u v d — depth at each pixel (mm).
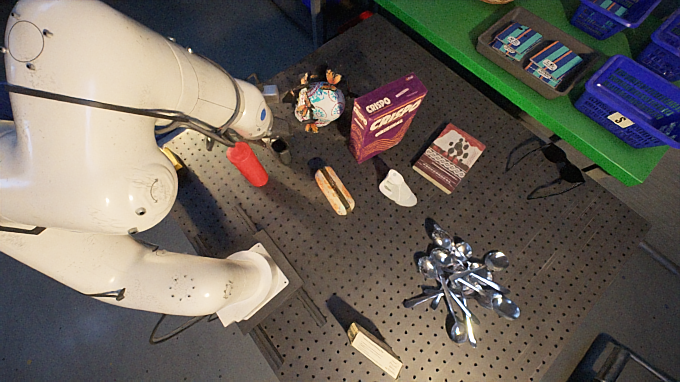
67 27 126
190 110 212
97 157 141
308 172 671
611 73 693
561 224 626
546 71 717
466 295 556
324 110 620
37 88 126
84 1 132
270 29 1913
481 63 761
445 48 808
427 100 759
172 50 184
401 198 628
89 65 131
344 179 665
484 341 537
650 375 1159
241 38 1879
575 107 705
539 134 1349
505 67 740
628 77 674
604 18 744
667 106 652
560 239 613
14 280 1285
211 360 1170
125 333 1206
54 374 1147
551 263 594
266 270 488
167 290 283
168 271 293
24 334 1202
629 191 1249
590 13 759
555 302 564
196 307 288
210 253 582
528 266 591
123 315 1233
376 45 831
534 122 1393
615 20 719
